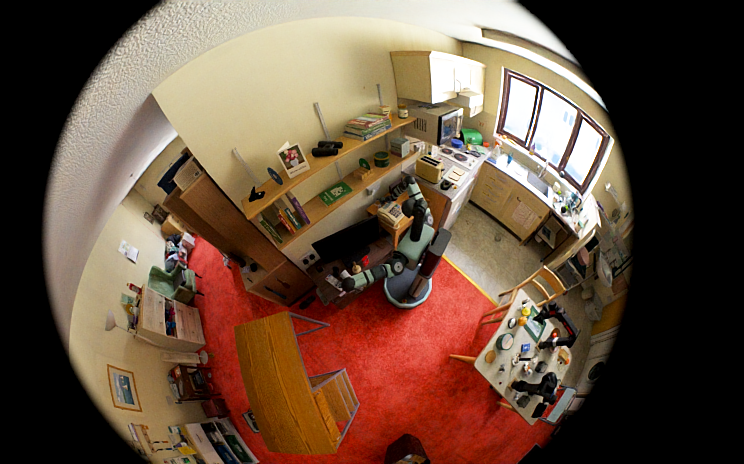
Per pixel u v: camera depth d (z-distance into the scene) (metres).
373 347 1.566
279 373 0.798
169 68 0.184
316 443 0.480
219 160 0.680
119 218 1.471
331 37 0.497
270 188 0.862
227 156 0.696
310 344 1.734
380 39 0.590
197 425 0.644
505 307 0.963
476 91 1.012
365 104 0.939
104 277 0.781
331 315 1.882
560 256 0.870
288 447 0.461
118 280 1.082
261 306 2.150
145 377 0.651
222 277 2.632
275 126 0.749
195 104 0.425
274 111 0.690
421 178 1.513
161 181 0.761
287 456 0.804
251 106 0.604
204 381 1.385
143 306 1.193
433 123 0.969
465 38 0.533
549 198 0.908
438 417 0.878
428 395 1.087
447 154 1.629
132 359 0.640
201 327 2.132
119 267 1.198
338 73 0.698
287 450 0.443
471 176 1.389
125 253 1.449
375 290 1.920
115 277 1.033
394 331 1.606
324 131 0.927
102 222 0.763
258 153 0.793
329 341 1.712
